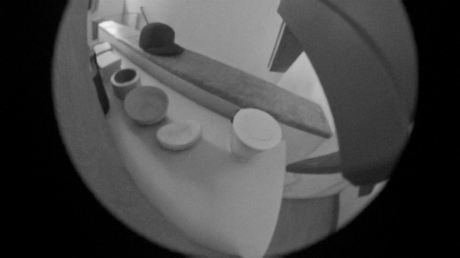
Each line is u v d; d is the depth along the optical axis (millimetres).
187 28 1456
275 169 198
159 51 347
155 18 1540
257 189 151
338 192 403
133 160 119
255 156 221
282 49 97
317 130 260
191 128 209
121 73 239
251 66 1412
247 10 1180
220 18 1295
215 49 1460
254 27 1234
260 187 156
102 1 935
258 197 135
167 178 125
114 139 124
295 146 314
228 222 82
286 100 348
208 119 279
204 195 122
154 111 231
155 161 142
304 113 312
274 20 1143
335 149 275
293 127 277
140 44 350
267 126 188
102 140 61
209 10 1289
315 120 293
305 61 755
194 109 291
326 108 351
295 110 313
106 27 454
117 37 379
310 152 308
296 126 272
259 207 115
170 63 329
